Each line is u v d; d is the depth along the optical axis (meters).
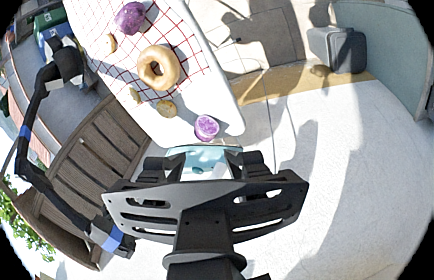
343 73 0.479
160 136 0.439
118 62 0.253
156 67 0.256
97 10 0.141
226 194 0.070
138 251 0.352
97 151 0.573
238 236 0.080
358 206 0.178
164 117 0.343
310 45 0.693
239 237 0.080
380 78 0.305
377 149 0.217
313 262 0.157
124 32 0.160
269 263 0.210
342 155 0.299
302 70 0.733
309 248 0.190
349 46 0.358
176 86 0.284
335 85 0.499
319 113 0.453
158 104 0.314
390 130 0.199
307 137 0.416
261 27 0.752
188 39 0.204
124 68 0.265
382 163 0.182
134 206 0.069
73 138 0.444
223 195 0.070
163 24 0.185
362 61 0.366
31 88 0.470
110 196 0.067
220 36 0.869
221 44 0.916
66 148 0.397
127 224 0.073
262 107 0.654
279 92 0.677
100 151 0.591
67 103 1.083
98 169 0.556
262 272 0.198
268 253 0.233
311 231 0.219
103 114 0.637
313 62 0.745
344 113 0.381
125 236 0.199
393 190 0.110
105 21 0.169
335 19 0.482
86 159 0.501
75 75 0.274
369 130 0.271
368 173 0.206
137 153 0.830
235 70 1.057
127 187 0.081
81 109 1.304
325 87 0.528
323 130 0.396
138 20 0.155
